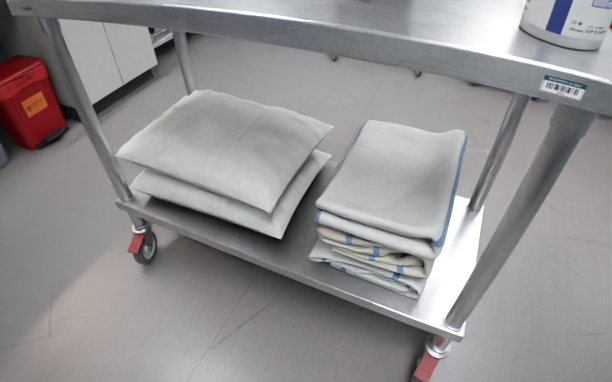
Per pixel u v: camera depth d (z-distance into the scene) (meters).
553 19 0.372
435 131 1.822
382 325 1.083
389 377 0.972
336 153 1.697
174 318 1.103
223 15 0.472
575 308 1.098
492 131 1.823
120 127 1.884
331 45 0.438
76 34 1.648
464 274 0.886
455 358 1.004
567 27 0.367
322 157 1.121
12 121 1.604
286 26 0.446
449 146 0.884
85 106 0.850
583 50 0.381
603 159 1.661
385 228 0.720
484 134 1.803
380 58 0.422
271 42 0.470
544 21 0.381
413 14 0.449
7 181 1.583
